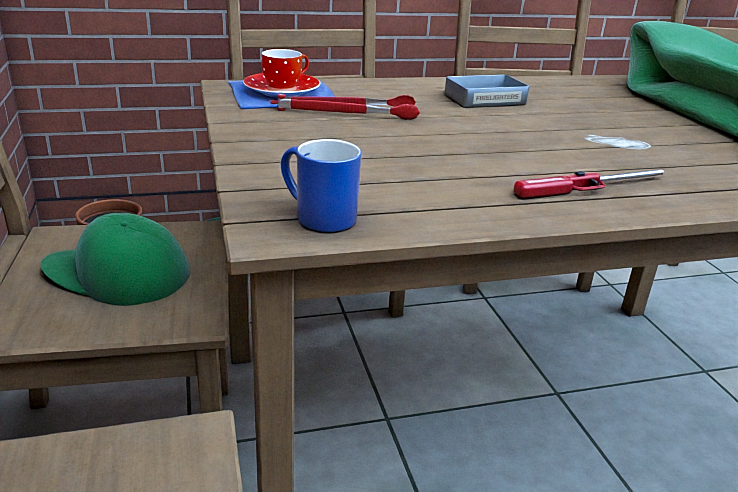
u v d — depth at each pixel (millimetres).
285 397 890
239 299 1606
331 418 1540
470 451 1471
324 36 1896
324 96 1341
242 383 1631
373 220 851
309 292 830
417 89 1439
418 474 1405
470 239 818
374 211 878
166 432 773
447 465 1431
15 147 1937
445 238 817
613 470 1447
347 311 1937
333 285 835
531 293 2084
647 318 1993
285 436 923
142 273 1106
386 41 2196
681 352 1846
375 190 937
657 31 1452
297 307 1940
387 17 2159
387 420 1546
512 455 1467
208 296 1149
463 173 1013
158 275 1125
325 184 777
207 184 2268
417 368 1720
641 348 1852
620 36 2413
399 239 808
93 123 2076
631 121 1311
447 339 1840
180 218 2301
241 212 851
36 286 1148
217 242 1324
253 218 838
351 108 1234
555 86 1539
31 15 1892
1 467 715
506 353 1797
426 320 1917
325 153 838
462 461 1444
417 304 1992
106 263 1093
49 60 1959
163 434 770
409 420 1547
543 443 1505
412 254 803
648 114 1362
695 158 1134
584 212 909
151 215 2268
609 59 2446
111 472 717
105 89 2038
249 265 751
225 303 1135
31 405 1509
